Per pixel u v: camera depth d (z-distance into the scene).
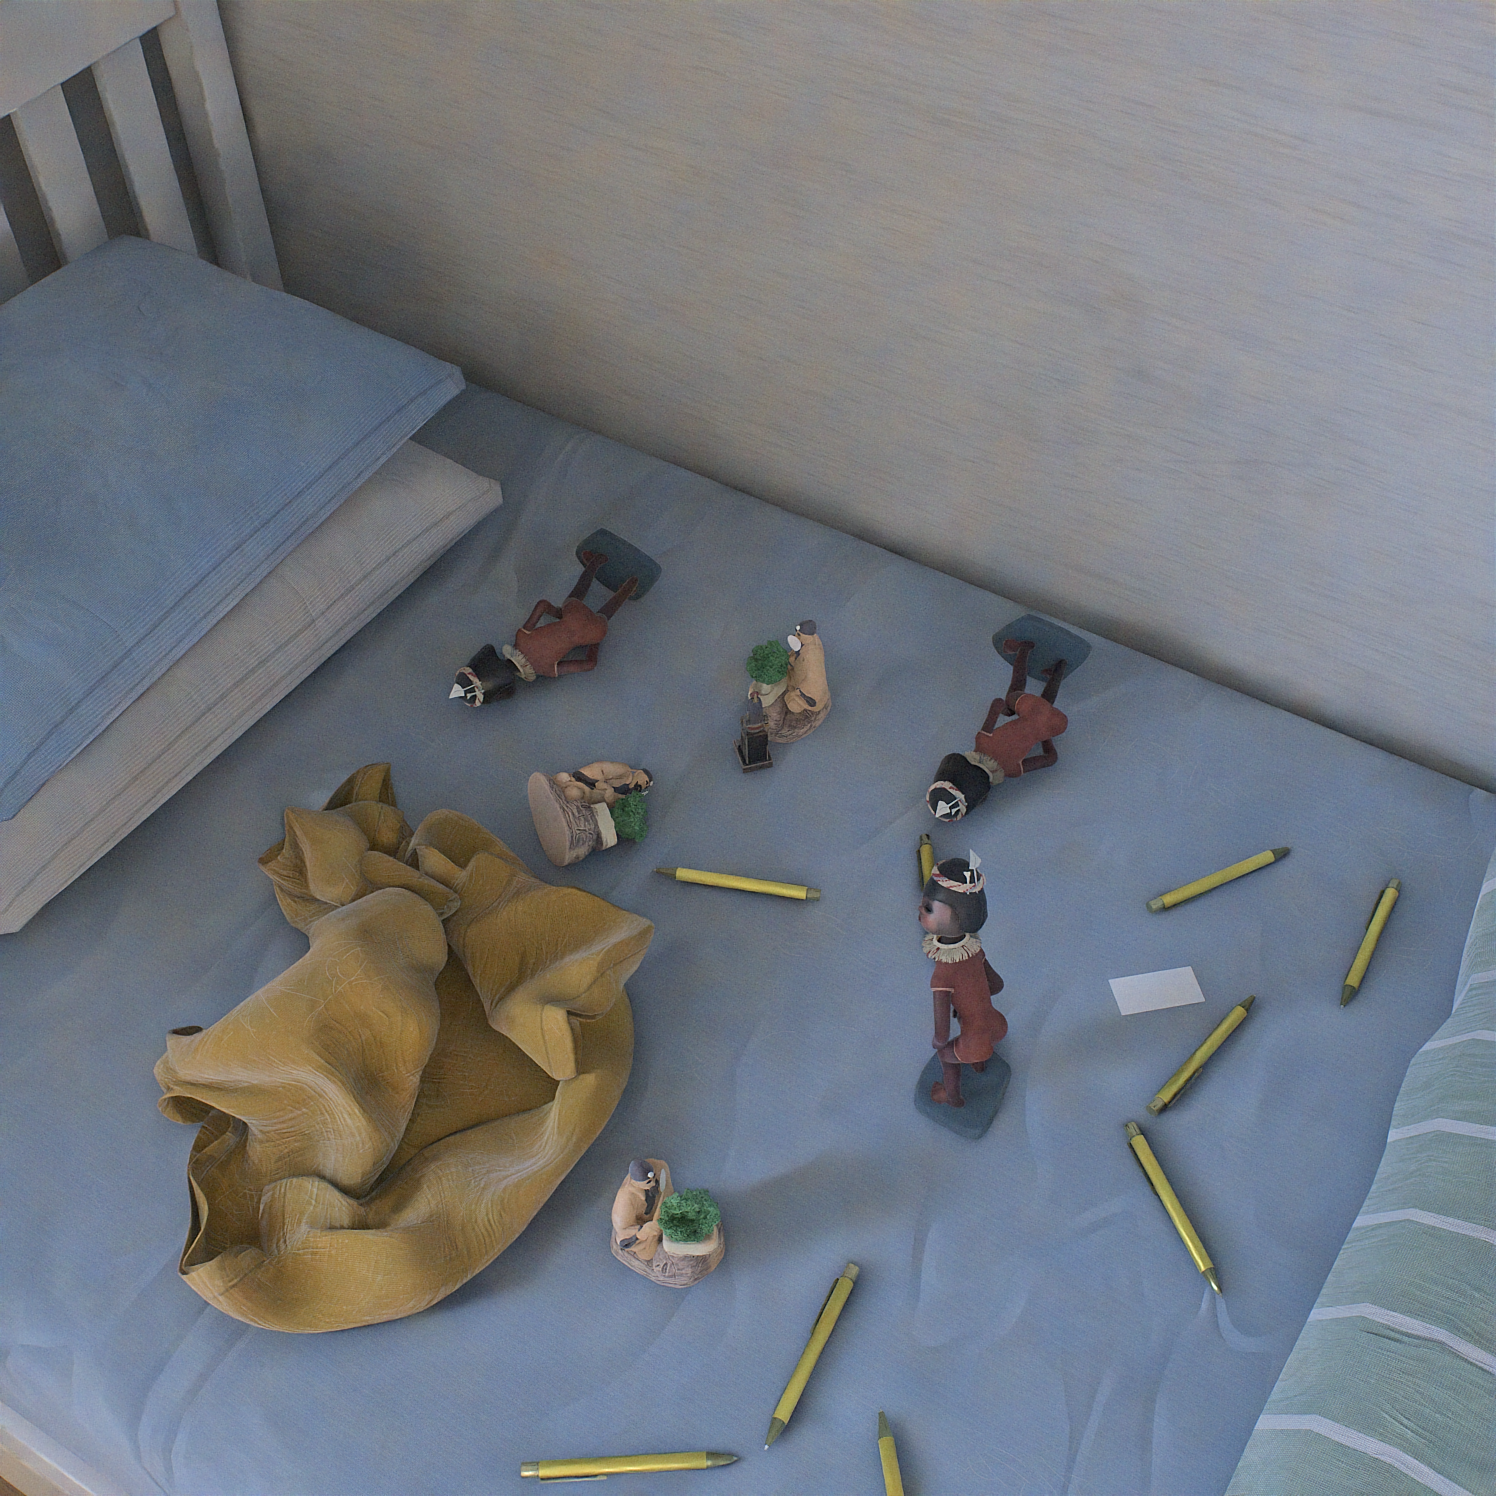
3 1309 1.207
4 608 1.304
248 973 1.376
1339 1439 1.014
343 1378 1.169
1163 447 1.496
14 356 1.474
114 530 1.360
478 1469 1.130
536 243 1.739
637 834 1.438
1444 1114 1.171
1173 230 1.359
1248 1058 1.322
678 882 1.430
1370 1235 1.133
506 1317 1.196
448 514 1.608
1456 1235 1.093
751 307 1.642
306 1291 1.179
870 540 1.761
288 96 1.791
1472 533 1.392
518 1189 1.209
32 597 1.312
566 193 1.673
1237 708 1.548
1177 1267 1.216
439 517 1.602
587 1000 1.279
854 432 1.676
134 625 1.336
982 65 1.354
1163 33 1.261
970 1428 1.146
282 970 1.378
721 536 1.694
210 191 1.858
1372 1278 1.092
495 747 1.525
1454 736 1.532
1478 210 1.224
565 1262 1.221
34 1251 1.227
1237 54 1.243
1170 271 1.383
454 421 1.808
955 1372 1.169
